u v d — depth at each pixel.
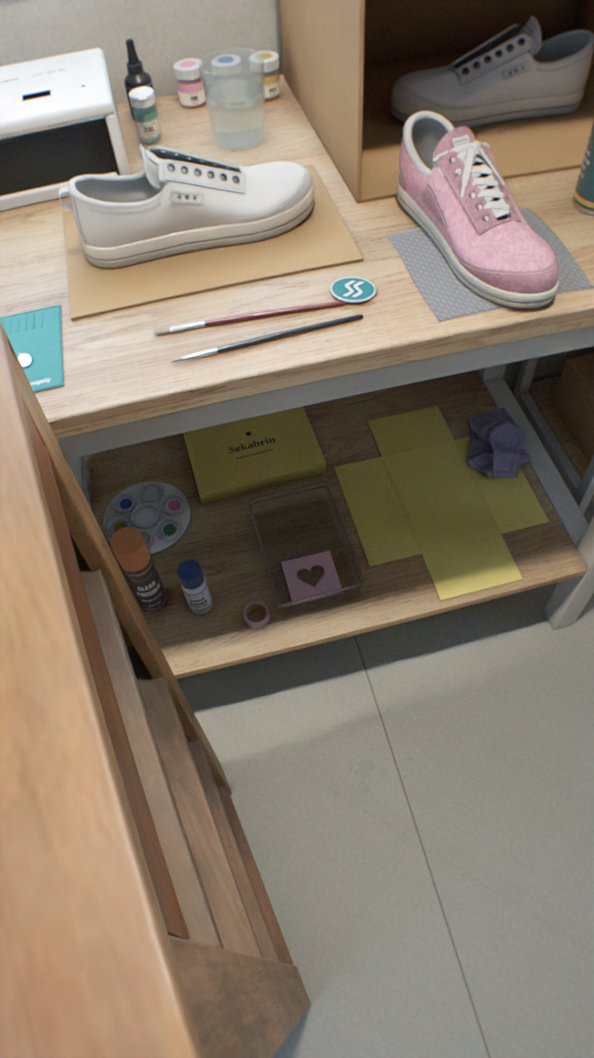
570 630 1.431
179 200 0.668
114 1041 0.224
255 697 1.393
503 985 1.088
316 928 1.154
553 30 0.976
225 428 1.415
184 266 0.711
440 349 0.651
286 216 0.716
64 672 0.301
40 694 0.296
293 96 0.924
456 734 1.327
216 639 1.194
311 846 1.230
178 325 0.656
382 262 0.703
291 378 0.637
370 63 0.961
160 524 1.324
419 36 0.945
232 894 0.659
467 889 1.173
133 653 0.807
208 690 1.407
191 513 1.343
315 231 0.733
